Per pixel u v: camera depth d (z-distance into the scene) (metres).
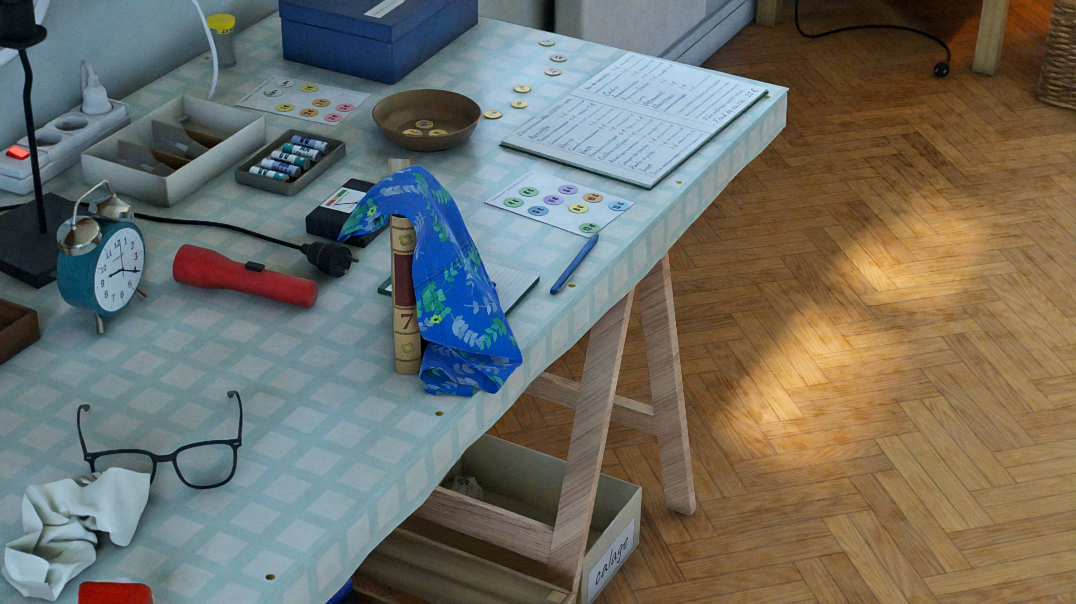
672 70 2.506
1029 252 3.607
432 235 1.802
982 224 3.701
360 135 2.331
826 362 3.253
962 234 3.664
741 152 2.364
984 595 2.720
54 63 2.311
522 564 2.659
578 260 2.057
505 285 2.006
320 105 2.400
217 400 1.818
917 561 2.784
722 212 3.723
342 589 2.378
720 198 3.775
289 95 2.426
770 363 3.246
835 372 3.226
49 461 1.727
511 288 2.001
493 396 1.868
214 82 2.349
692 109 2.401
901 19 4.614
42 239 2.050
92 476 1.654
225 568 1.599
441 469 1.797
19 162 2.168
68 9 2.308
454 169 2.256
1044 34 4.548
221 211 2.152
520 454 2.836
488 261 2.064
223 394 1.827
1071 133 4.070
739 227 3.671
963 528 2.855
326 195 2.191
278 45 2.568
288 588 1.588
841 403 3.143
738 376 3.208
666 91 2.447
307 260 2.058
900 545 2.816
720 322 3.361
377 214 1.763
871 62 4.382
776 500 2.906
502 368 1.861
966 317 3.393
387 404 1.818
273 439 1.764
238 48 2.557
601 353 2.389
